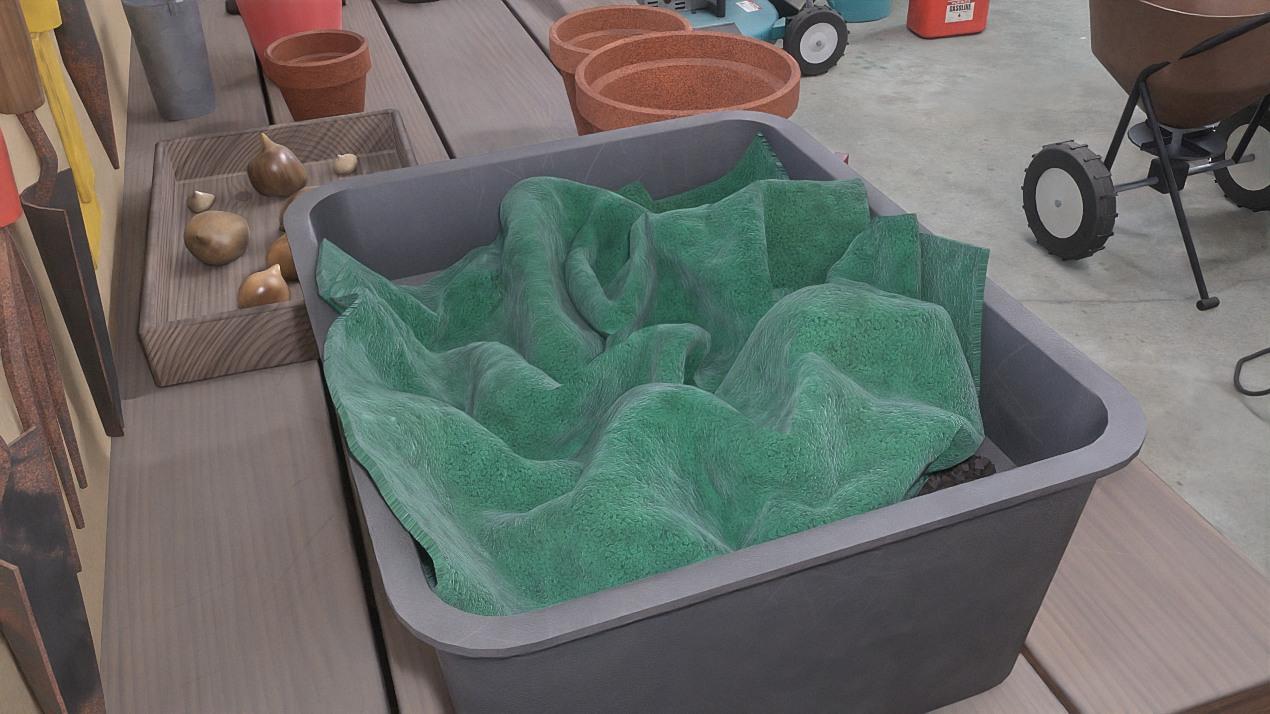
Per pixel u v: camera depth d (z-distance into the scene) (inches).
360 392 17.84
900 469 17.59
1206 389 83.56
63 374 23.93
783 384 18.93
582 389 20.07
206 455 27.03
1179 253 99.34
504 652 14.45
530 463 18.43
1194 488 74.98
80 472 21.97
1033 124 121.88
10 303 17.84
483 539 17.86
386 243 25.88
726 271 22.37
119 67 44.33
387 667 28.36
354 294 20.02
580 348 21.88
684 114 29.20
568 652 15.49
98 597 22.80
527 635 14.57
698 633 16.32
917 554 17.13
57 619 17.53
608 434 17.87
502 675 15.44
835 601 17.09
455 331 23.91
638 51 33.99
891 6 153.90
